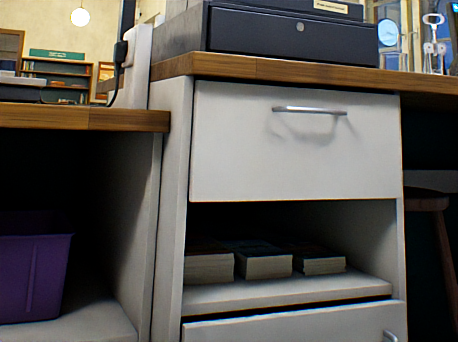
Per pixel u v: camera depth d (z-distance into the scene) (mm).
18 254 933
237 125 908
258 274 1009
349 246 1147
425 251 1887
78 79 9911
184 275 953
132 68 1119
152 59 1257
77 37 10063
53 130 1674
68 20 10055
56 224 1172
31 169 1627
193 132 884
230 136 899
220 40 954
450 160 2012
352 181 980
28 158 1630
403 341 957
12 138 1622
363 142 1006
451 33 1903
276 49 998
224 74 891
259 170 908
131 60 1113
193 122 890
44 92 9626
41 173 1637
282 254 1045
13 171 1606
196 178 861
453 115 2061
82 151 1697
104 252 1232
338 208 1200
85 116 882
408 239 1867
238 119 911
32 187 1619
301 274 1053
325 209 1246
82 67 9982
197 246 1039
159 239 920
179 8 1188
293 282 997
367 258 1089
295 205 1370
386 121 1037
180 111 900
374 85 1013
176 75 948
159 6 9155
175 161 891
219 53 896
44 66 9710
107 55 10230
